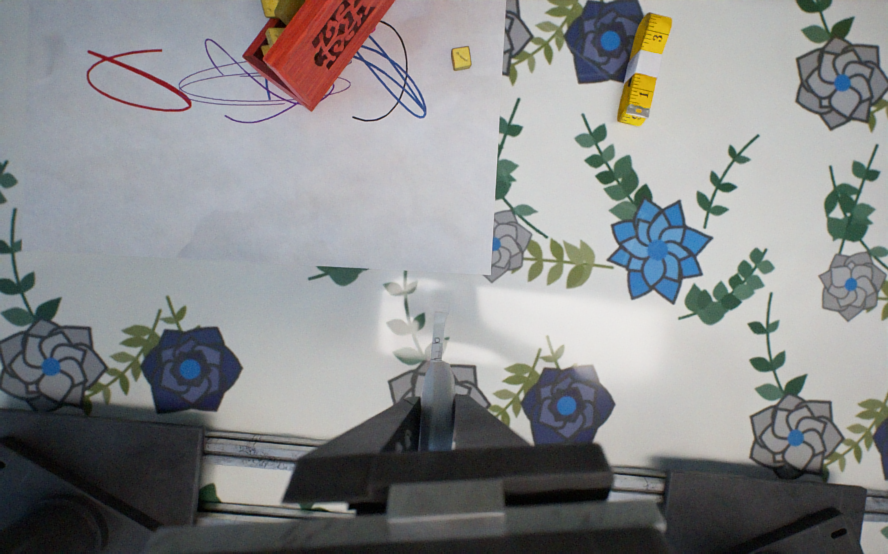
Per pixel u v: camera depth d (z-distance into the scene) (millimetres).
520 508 69
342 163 313
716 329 328
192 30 306
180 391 312
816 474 335
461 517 63
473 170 317
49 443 284
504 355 322
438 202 316
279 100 309
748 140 325
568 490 72
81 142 304
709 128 324
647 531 64
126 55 304
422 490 67
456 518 63
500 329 321
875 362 334
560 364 324
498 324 321
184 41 306
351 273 315
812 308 331
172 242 309
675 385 328
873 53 328
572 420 325
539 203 320
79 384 309
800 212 329
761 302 329
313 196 312
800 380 332
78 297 307
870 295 333
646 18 303
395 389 319
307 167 312
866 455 336
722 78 323
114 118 305
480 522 64
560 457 73
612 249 323
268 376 315
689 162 324
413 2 312
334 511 319
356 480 74
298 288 314
